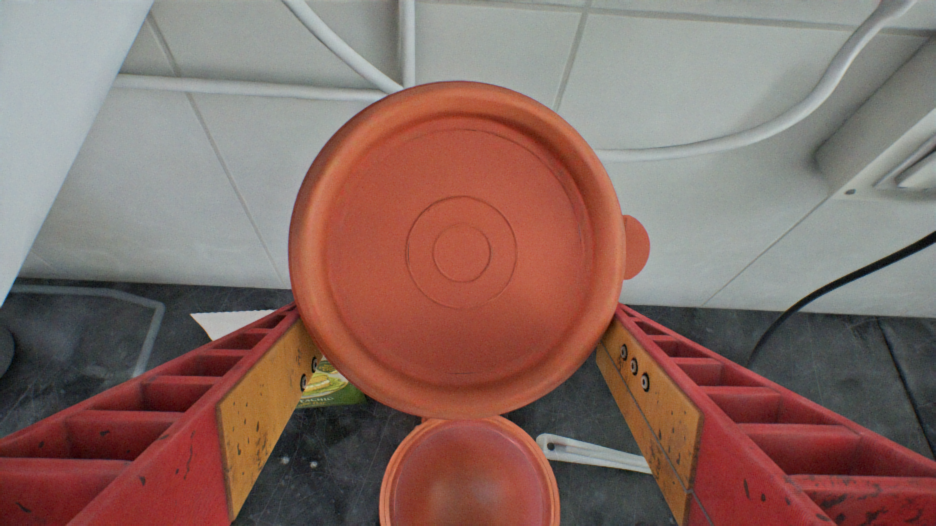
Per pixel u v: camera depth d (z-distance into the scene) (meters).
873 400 0.464
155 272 0.460
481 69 0.259
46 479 0.072
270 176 0.337
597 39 0.242
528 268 0.141
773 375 0.470
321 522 0.390
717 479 0.086
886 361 0.484
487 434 0.381
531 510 0.364
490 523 0.382
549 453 0.420
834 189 0.288
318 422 0.426
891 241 0.390
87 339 0.449
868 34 0.184
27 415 0.415
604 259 0.138
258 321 0.133
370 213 0.136
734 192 0.342
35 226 0.054
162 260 0.440
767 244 0.397
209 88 0.262
